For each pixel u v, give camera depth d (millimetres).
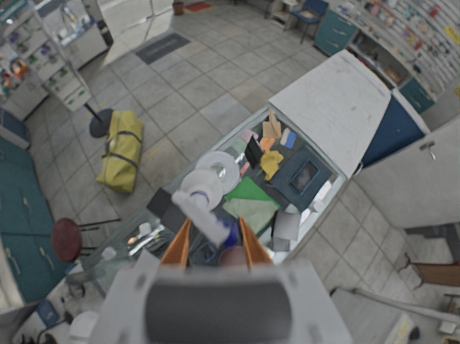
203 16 2636
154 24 2477
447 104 1457
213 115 1901
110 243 589
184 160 1711
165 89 1968
